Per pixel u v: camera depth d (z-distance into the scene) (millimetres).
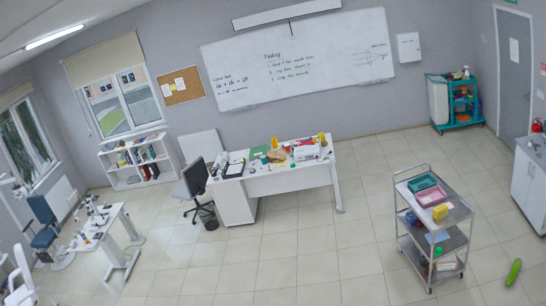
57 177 5960
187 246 4502
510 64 3836
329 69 5342
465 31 4791
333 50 5184
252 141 6083
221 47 5275
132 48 5307
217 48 5286
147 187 6294
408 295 2971
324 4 4696
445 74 5136
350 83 5428
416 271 3189
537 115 3406
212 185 4330
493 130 4867
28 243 4829
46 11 1557
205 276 3927
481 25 4388
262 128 5948
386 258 3470
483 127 5097
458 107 5462
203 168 4724
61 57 5446
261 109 5777
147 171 6338
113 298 3866
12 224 4550
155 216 5345
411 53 4955
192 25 5128
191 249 4428
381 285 3183
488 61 4510
